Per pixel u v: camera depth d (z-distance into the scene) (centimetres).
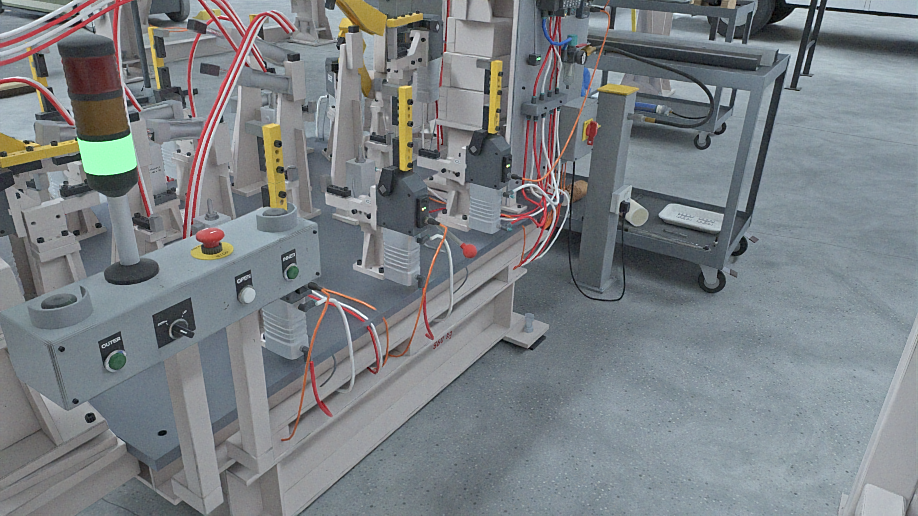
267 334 141.5
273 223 108.9
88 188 149.0
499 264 214.0
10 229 137.7
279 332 138.5
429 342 188.7
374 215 165.8
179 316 95.1
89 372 86.1
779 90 269.6
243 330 116.5
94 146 85.3
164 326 93.5
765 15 789.4
